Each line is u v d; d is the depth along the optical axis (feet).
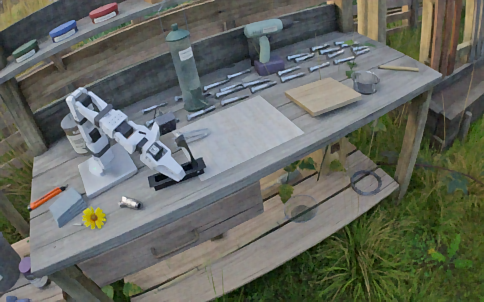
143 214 2.386
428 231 4.085
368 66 3.532
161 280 4.097
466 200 4.650
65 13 2.776
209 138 2.954
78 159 3.092
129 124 2.186
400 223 4.404
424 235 4.322
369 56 3.729
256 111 3.155
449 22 4.637
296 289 4.279
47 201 2.675
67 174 2.934
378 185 4.634
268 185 5.124
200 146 2.889
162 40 3.478
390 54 3.715
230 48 3.933
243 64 4.014
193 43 3.678
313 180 5.028
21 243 3.813
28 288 3.199
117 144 3.060
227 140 2.887
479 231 4.034
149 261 2.588
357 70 3.490
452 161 5.122
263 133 2.876
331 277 4.338
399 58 3.606
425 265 4.037
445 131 5.060
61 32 2.538
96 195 2.619
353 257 4.428
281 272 4.511
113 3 2.798
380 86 3.168
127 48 3.338
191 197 2.444
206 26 3.619
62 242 2.267
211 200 2.499
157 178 2.595
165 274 4.165
